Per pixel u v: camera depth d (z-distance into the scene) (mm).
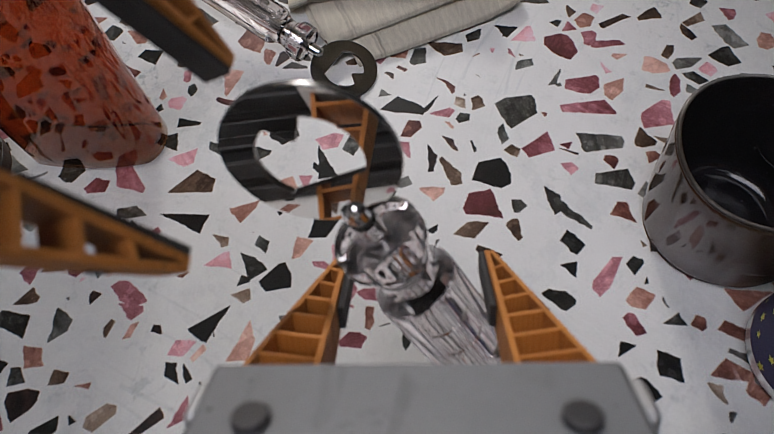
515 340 145
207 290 348
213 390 99
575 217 351
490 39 419
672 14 416
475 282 338
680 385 303
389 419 91
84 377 330
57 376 332
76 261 86
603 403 92
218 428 91
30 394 328
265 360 143
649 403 116
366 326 331
